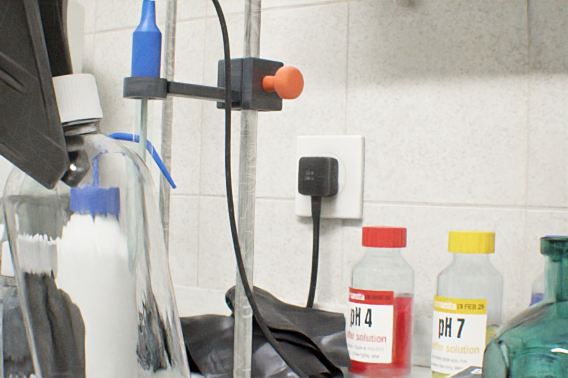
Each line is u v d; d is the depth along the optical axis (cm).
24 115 34.8
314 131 103.4
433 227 93.7
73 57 112.4
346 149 99.6
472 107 91.4
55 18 41.7
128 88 58.3
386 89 97.7
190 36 115.8
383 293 85.0
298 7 105.4
